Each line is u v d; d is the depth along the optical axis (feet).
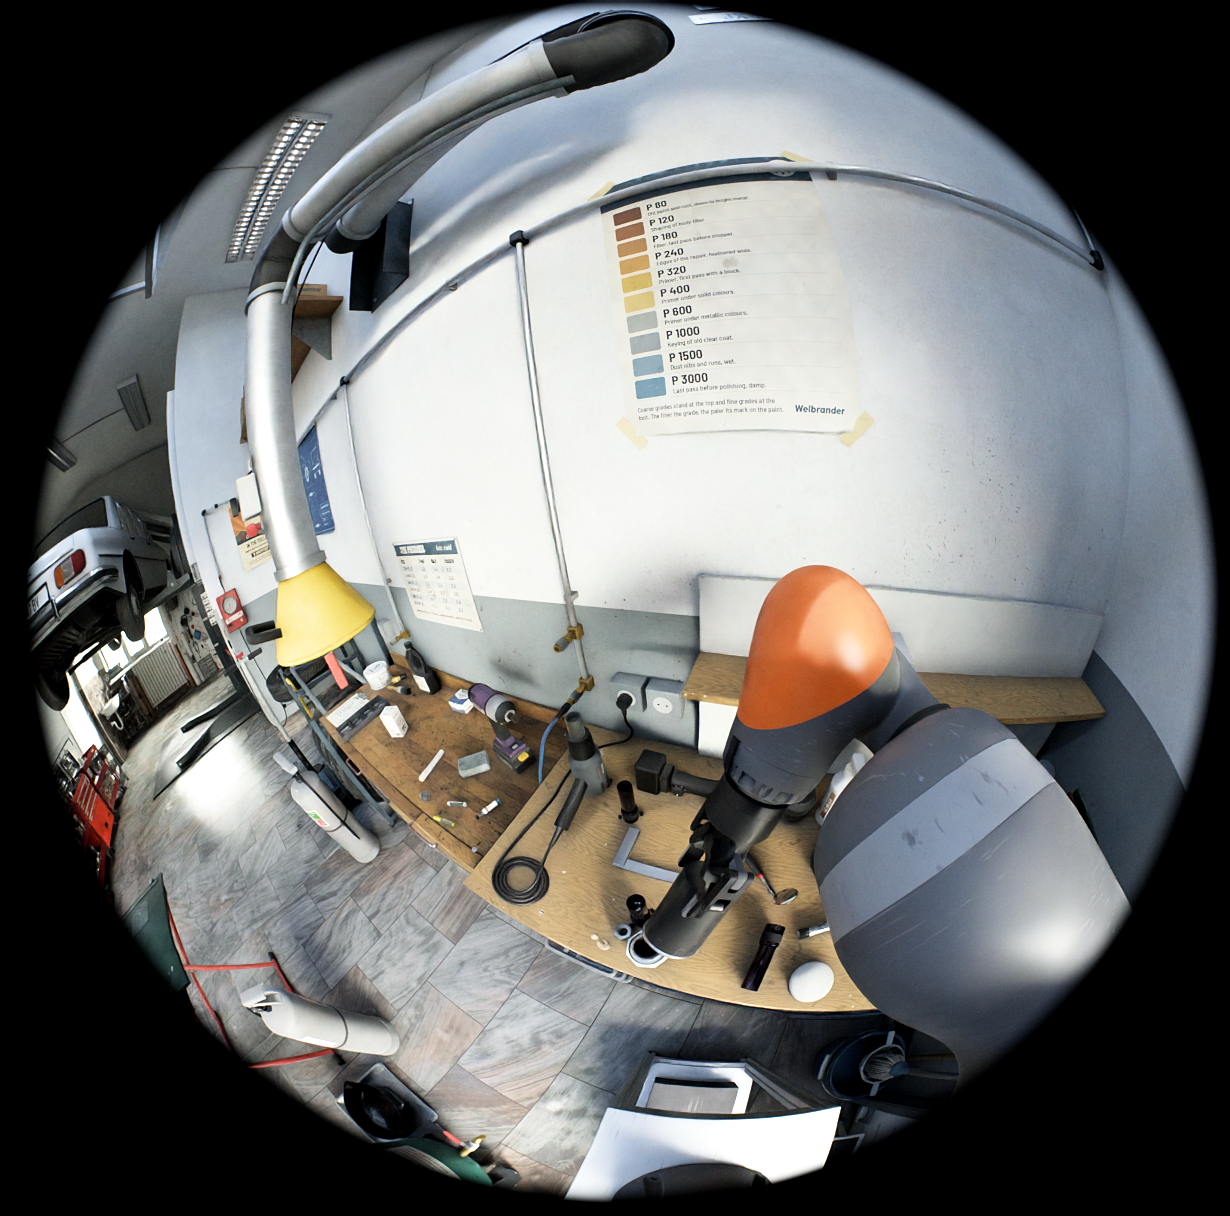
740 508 1.866
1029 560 1.054
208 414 3.267
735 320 1.361
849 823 0.349
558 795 2.485
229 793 4.023
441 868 4.019
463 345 2.080
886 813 0.301
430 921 3.074
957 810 0.218
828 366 1.288
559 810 2.347
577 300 1.635
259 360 0.980
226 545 4.798
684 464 1.892
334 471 3.755
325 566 1.901
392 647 4.948
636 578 2.368
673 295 1.410
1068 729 0.910
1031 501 0.935
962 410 1.012
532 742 3.284
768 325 1.307
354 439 3.209
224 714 6.664
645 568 2.304
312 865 3.337
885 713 0.731
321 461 3.886
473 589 3.207
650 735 3.016
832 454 1.504
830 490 1.592
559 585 2.693
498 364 2.054
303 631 1.642
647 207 1.135
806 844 1.748
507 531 2.690
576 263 1.497
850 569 1.712
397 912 3.072
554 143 0.901
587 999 2.227
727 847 0.836
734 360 1.482
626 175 1.021
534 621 3.002
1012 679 1.226
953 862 0.175
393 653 4.878
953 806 0.226
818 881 0.370
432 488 2.884
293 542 1.609
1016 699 1.085
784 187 0.772
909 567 1.529
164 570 5.089
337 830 3.434
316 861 3.453
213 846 2.365
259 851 3.030
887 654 0.685
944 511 1.301
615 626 2.629
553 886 1.742
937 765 0.285
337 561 4.861
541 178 1.140
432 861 4.114
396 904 3.203
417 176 0.826
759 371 1.458
